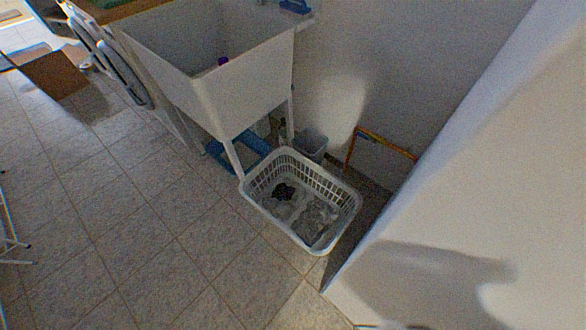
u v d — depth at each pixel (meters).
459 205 0.186
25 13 3.338
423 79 0.792
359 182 1.427
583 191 0.122
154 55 0.776
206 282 1.114
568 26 0.098
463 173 0.165
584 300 0.161
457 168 0.166
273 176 1.474
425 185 0.198
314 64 1.098
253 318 1.021
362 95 1.017
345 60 0.964
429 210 0.214
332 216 1.181
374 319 0.641
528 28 0.263
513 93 0.117
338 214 1.197
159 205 1.374
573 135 0.111
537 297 0.189
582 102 0.101
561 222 0.139
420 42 0.727
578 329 0.180
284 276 1.120
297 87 1.296
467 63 0.676
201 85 0.705
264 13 0.956
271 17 0.939
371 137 1.061
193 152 1.616
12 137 1.766
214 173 1.502
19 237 1.278
